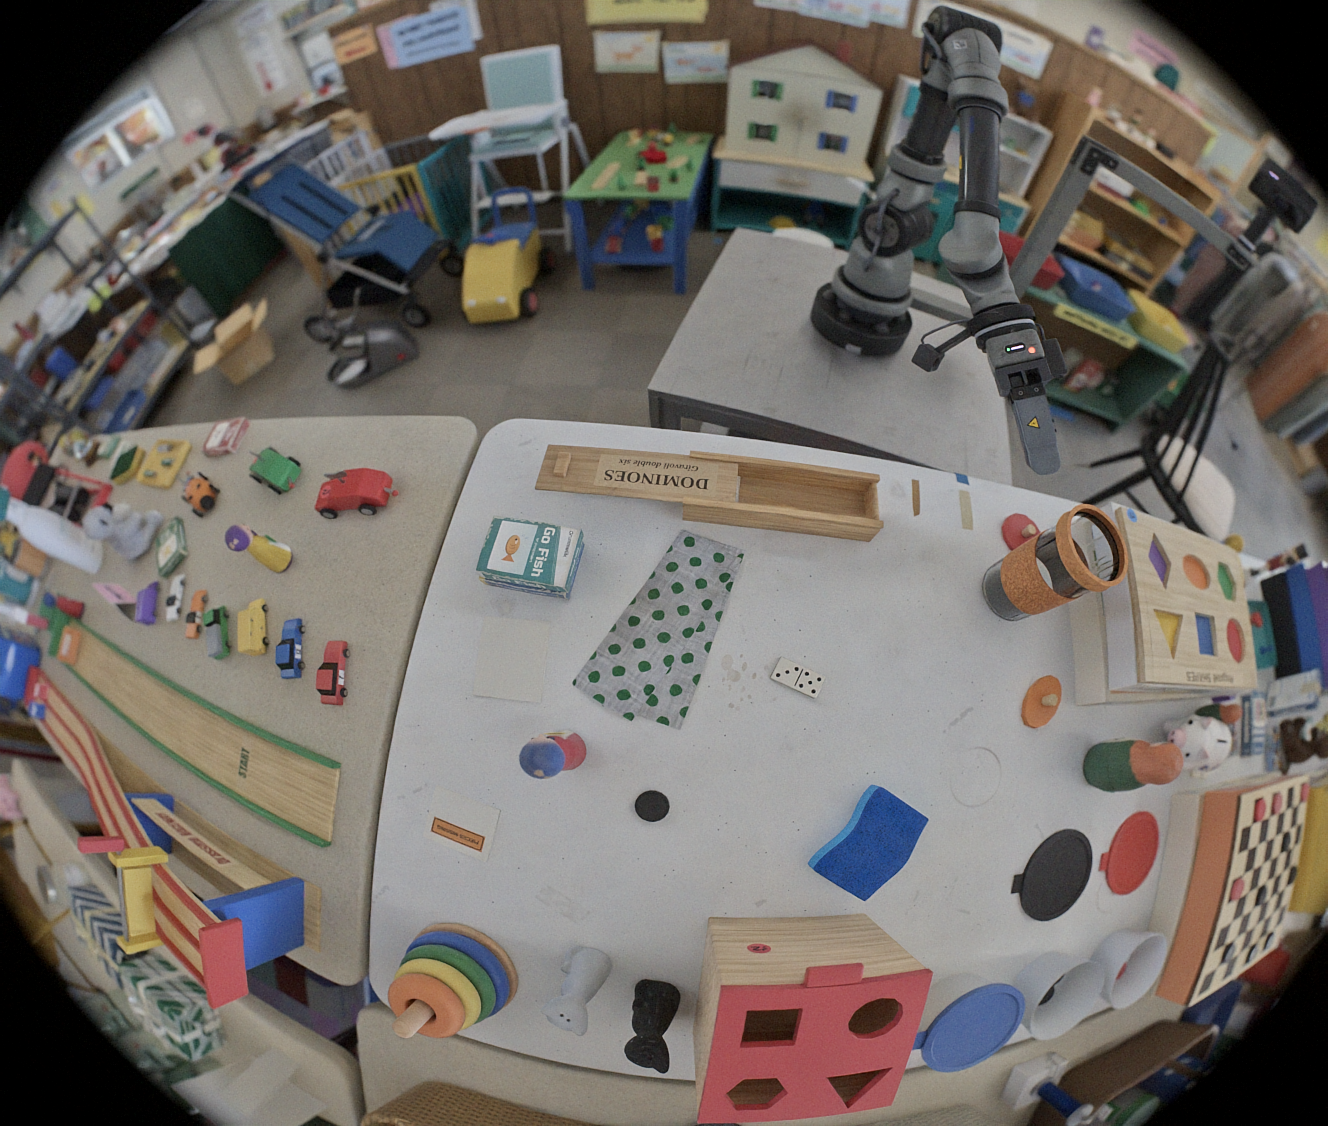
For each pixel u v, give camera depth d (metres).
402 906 0.334
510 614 0.449
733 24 1.004
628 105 1.468
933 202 1.498
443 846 0.362
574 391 1.487
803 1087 0.173
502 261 1.422
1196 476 0.844
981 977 0.283
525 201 1.546
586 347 1.568
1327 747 0.228
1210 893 0.214
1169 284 1.938
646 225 1.705
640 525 0.484
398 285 1.441
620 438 0.525
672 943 0.332
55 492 0.461
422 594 0.469
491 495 0.499
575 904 0.346
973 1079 0.227
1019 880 0.332
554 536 0.437
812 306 0.692
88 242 1.224
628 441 0.523
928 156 0.363
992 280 0.315
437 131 1.144
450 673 0.426
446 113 1.436
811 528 0.465
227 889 0.308
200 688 0.406
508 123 1.102
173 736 0.373
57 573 0.465
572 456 0.474
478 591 0.458
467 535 0.481
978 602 0.450
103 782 0.283
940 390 0.650
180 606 0.447
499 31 1.016
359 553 0.475
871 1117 0.221
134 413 1.429
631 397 1.472
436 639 0.439
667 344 1.568
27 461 0.456
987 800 0.372
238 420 0.544
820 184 1.524
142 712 0.379
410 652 0.453
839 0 0.792
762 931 0.309
